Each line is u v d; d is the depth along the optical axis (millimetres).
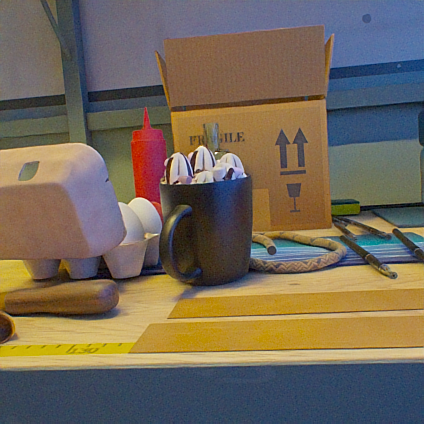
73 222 350
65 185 335
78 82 996
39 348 272
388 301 311
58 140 1065
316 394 229
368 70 969
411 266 409
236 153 679
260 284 385
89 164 348
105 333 291
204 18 998
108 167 1058
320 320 284
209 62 656
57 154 350
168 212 386
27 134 1037
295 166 676
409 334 251
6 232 371
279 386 231
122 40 1023
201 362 238
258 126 673
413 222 643
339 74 977
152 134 642
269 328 276
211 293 368
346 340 249
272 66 653
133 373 239
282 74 656
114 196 377
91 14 1025
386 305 303
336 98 952
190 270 382
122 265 425
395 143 979
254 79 659
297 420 232
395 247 486
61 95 1052
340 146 993
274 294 349
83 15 1027
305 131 670
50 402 246
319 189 677
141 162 642
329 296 333
